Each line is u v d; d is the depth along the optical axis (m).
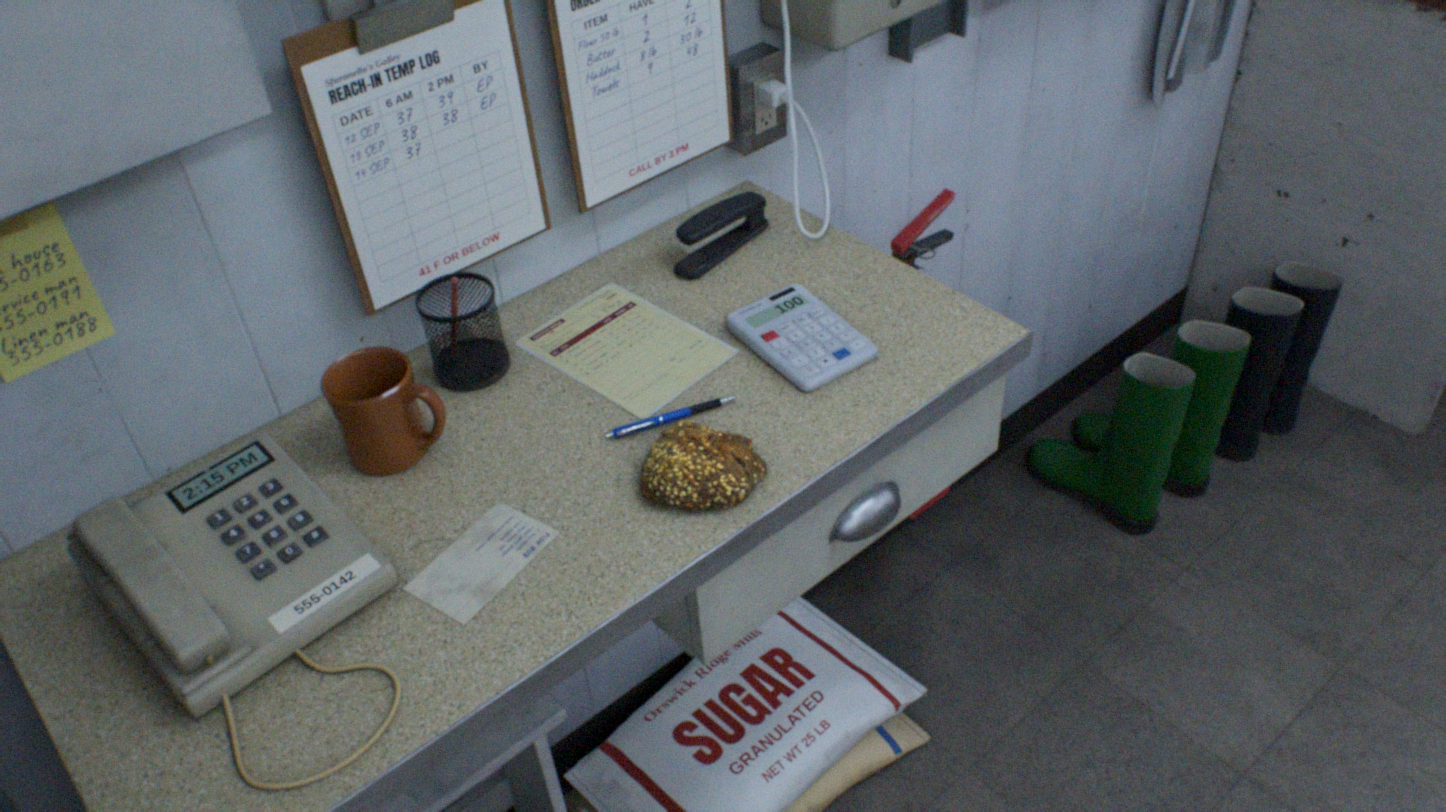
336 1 1.074
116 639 1.046
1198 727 1.960
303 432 1.241
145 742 0.963
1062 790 1.891
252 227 1.145
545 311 1.375
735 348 1.301
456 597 1.058
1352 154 2.255
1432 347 2.313
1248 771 1.894
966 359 1.265
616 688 1.937
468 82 1.181
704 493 1.107
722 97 1.417
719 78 1.400
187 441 1.207
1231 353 2.101
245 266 1.159
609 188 1.367
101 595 1.026
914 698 1.883
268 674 1.008
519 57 1.208
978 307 1.332
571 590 1.058
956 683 2.055
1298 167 2.353
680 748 1.769
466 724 0.966
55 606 1.079
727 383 1.259
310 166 1.155
